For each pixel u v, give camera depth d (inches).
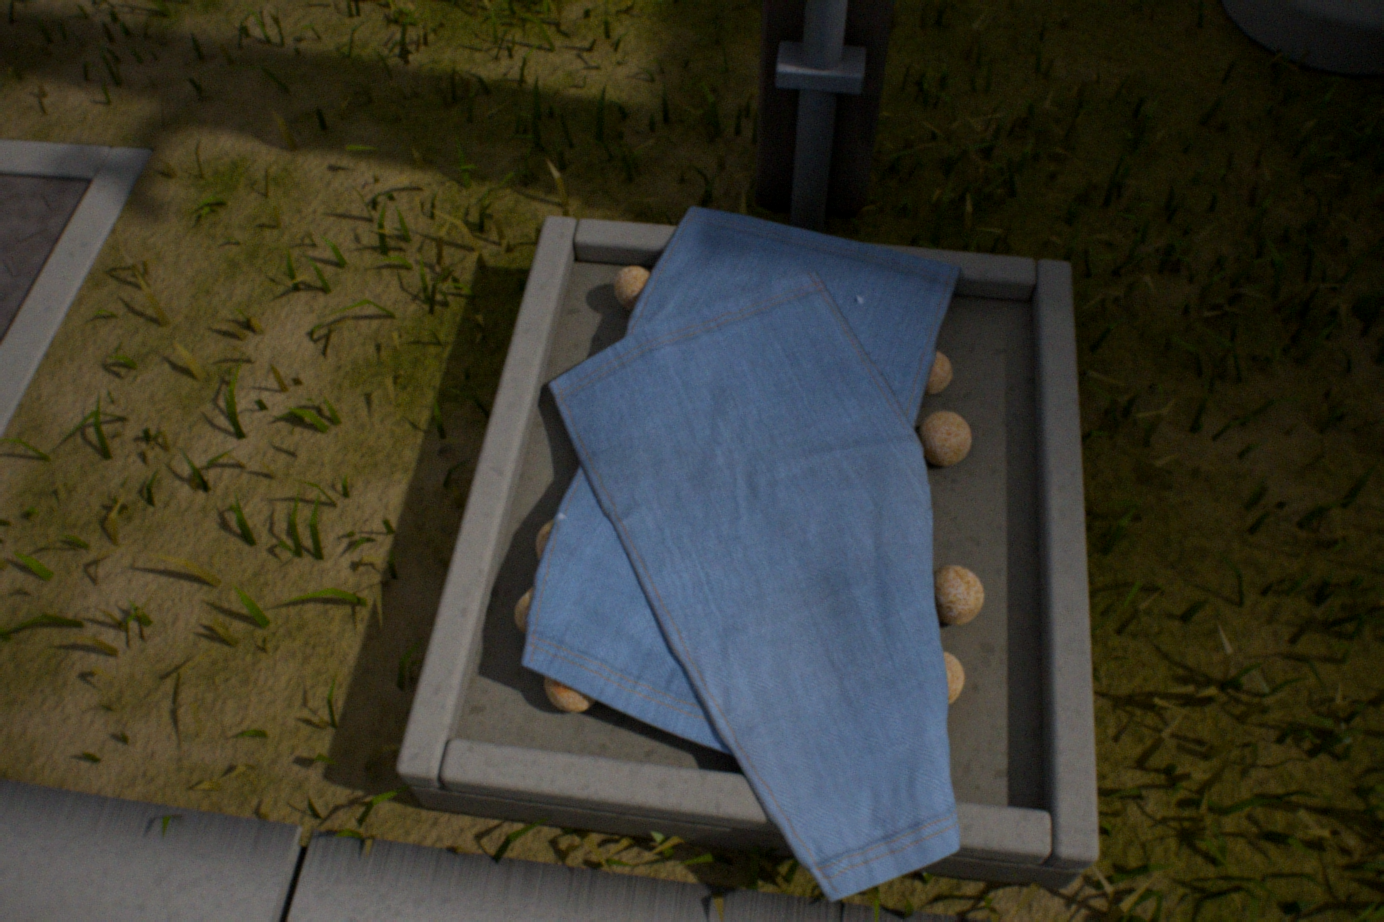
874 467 28.28
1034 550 29.03
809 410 29.64
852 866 24.09
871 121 34.29
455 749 25.60
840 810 24.53
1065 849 24.20
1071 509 28.55
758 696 25.84
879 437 28.88
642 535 27.77
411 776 25.47
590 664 26.25
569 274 33.81
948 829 24.05
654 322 31.35
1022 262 32.83
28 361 35.22
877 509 27.58
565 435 31.12
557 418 31.41
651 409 29.97
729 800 24.90
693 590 26.94
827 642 26.17
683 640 26.45
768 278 32.05
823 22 30.34
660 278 32.23
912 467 28.28
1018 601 28.30
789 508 27.89
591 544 27.76
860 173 36.02
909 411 29.90
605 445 29.67
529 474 30.48
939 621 28.06
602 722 26.86
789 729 25.46
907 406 29.97
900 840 24.06
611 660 26.38
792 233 33.41
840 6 30.06
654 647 26.59
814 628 26.36
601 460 29.39
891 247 33.21
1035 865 25.04
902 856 23.95
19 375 34.94
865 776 24.70
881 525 27.32
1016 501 29.79
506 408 30.46
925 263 32.71
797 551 27.30
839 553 27.13
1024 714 26.77
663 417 29.79
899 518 27.37
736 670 26.10
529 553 29.24
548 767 25.35
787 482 28.31
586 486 29.03
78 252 37.60
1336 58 40.76
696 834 26.21
